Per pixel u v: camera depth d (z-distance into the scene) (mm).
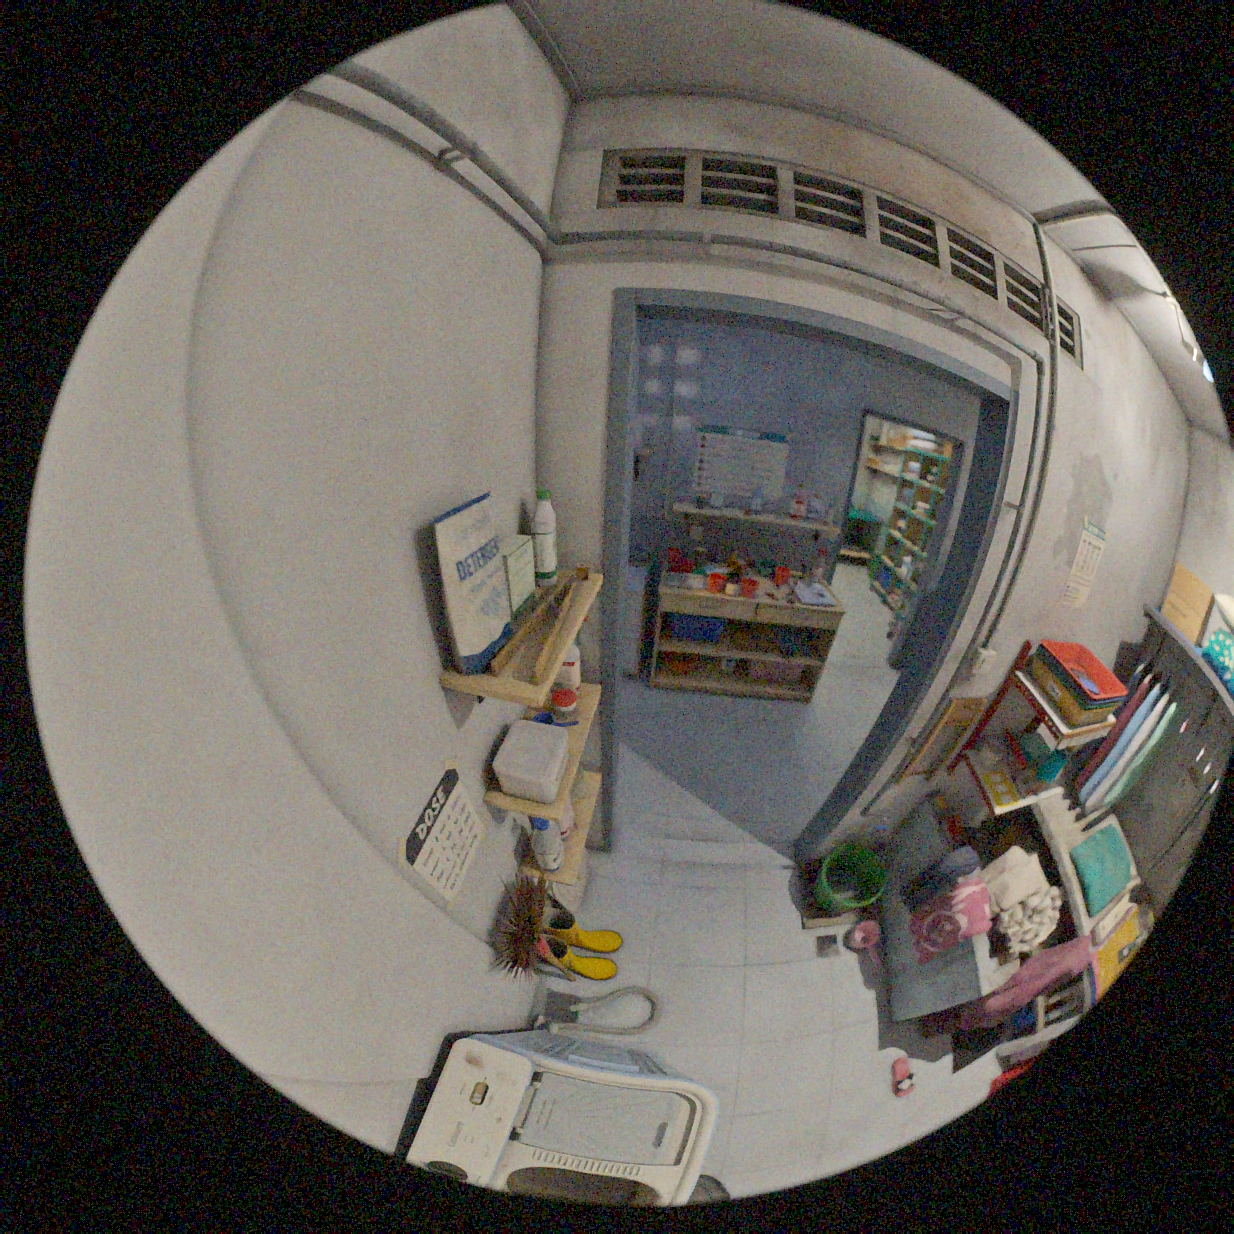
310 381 210
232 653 159
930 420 2007
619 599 920
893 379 1942
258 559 200
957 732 975
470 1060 242
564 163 434
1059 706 609
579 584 776
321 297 178
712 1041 699
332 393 241
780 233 486
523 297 545
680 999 895
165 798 72
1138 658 681
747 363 2092
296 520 237
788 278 536
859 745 2176
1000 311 423
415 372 350
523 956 560
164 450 80
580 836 979
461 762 579
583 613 706
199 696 125
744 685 2620
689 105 309
